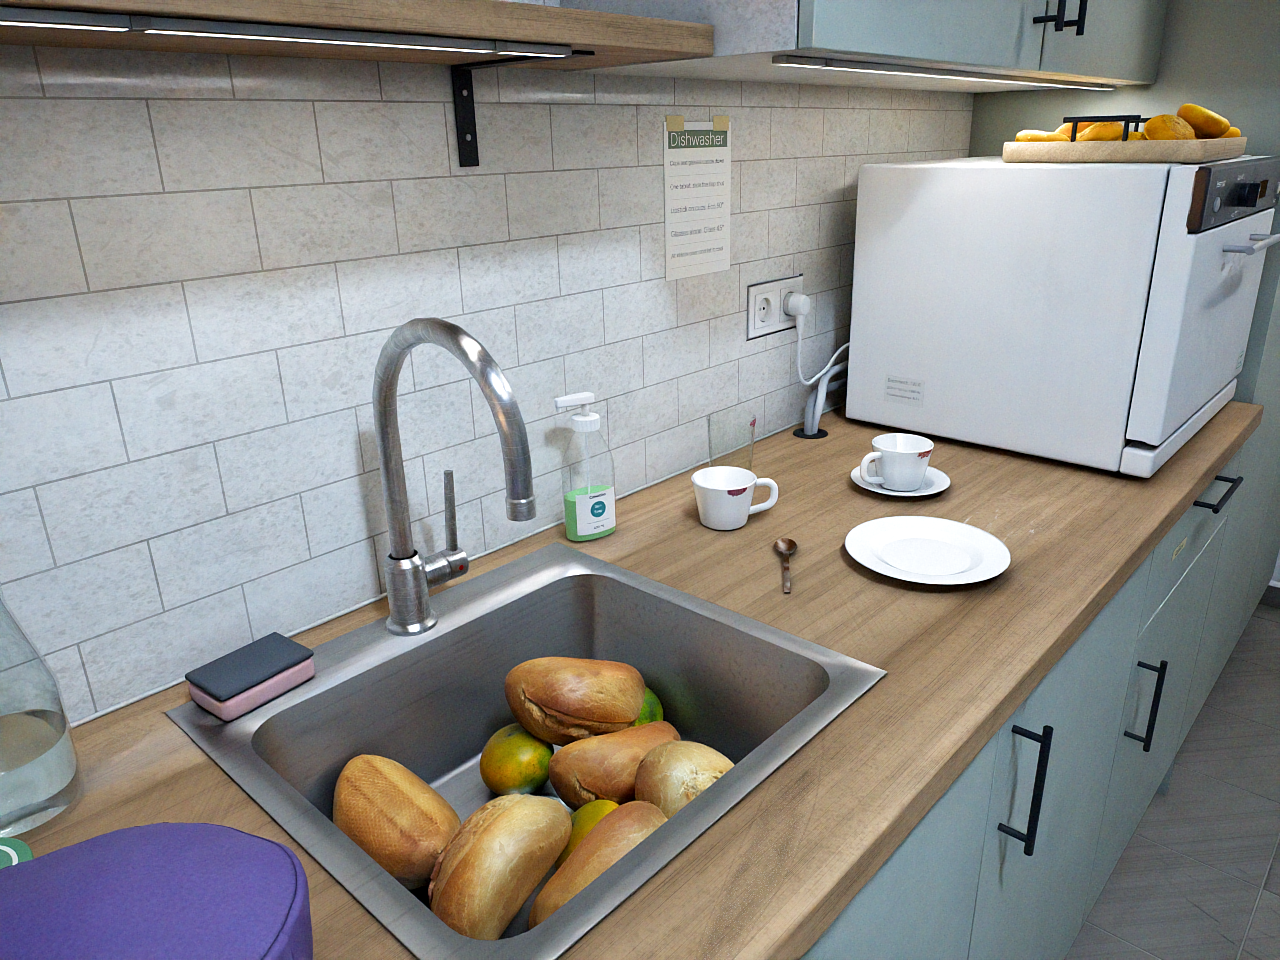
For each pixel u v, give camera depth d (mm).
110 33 623
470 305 1033
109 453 783
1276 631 2613
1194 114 1259
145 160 754
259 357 863
